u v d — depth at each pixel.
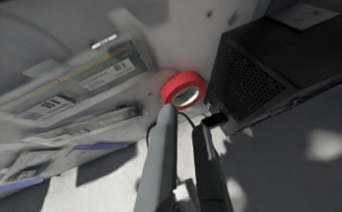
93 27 0.069
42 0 0.054
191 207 0.190
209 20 0.092
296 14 0.098
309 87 0.067
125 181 0.252
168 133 0.073
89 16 0.064
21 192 0.281
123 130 0.207
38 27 0.061
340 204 0.180
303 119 0.253
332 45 0.076
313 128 0.241
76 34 0.069
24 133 0.123
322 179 0.199
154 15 0.075
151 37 0.087
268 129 0.255
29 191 0.278
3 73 0.072
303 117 0.255
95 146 0.204
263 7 0.100
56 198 0.259
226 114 0.161
